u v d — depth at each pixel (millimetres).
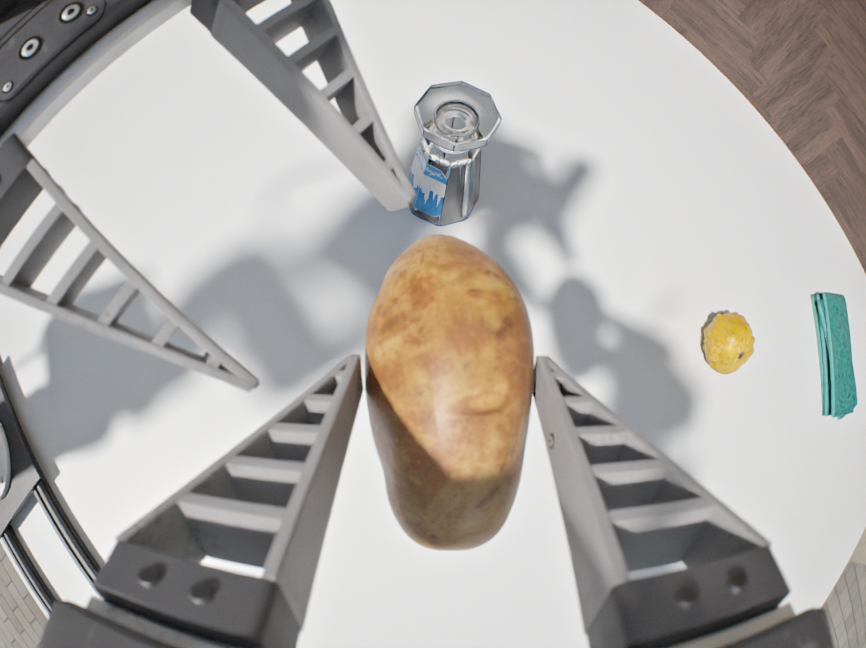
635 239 447
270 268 419
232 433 387
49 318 394
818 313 440
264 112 455
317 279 420
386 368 128
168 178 434
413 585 369
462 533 122
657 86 500
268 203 433
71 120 448
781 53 393
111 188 429
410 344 123
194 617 51
